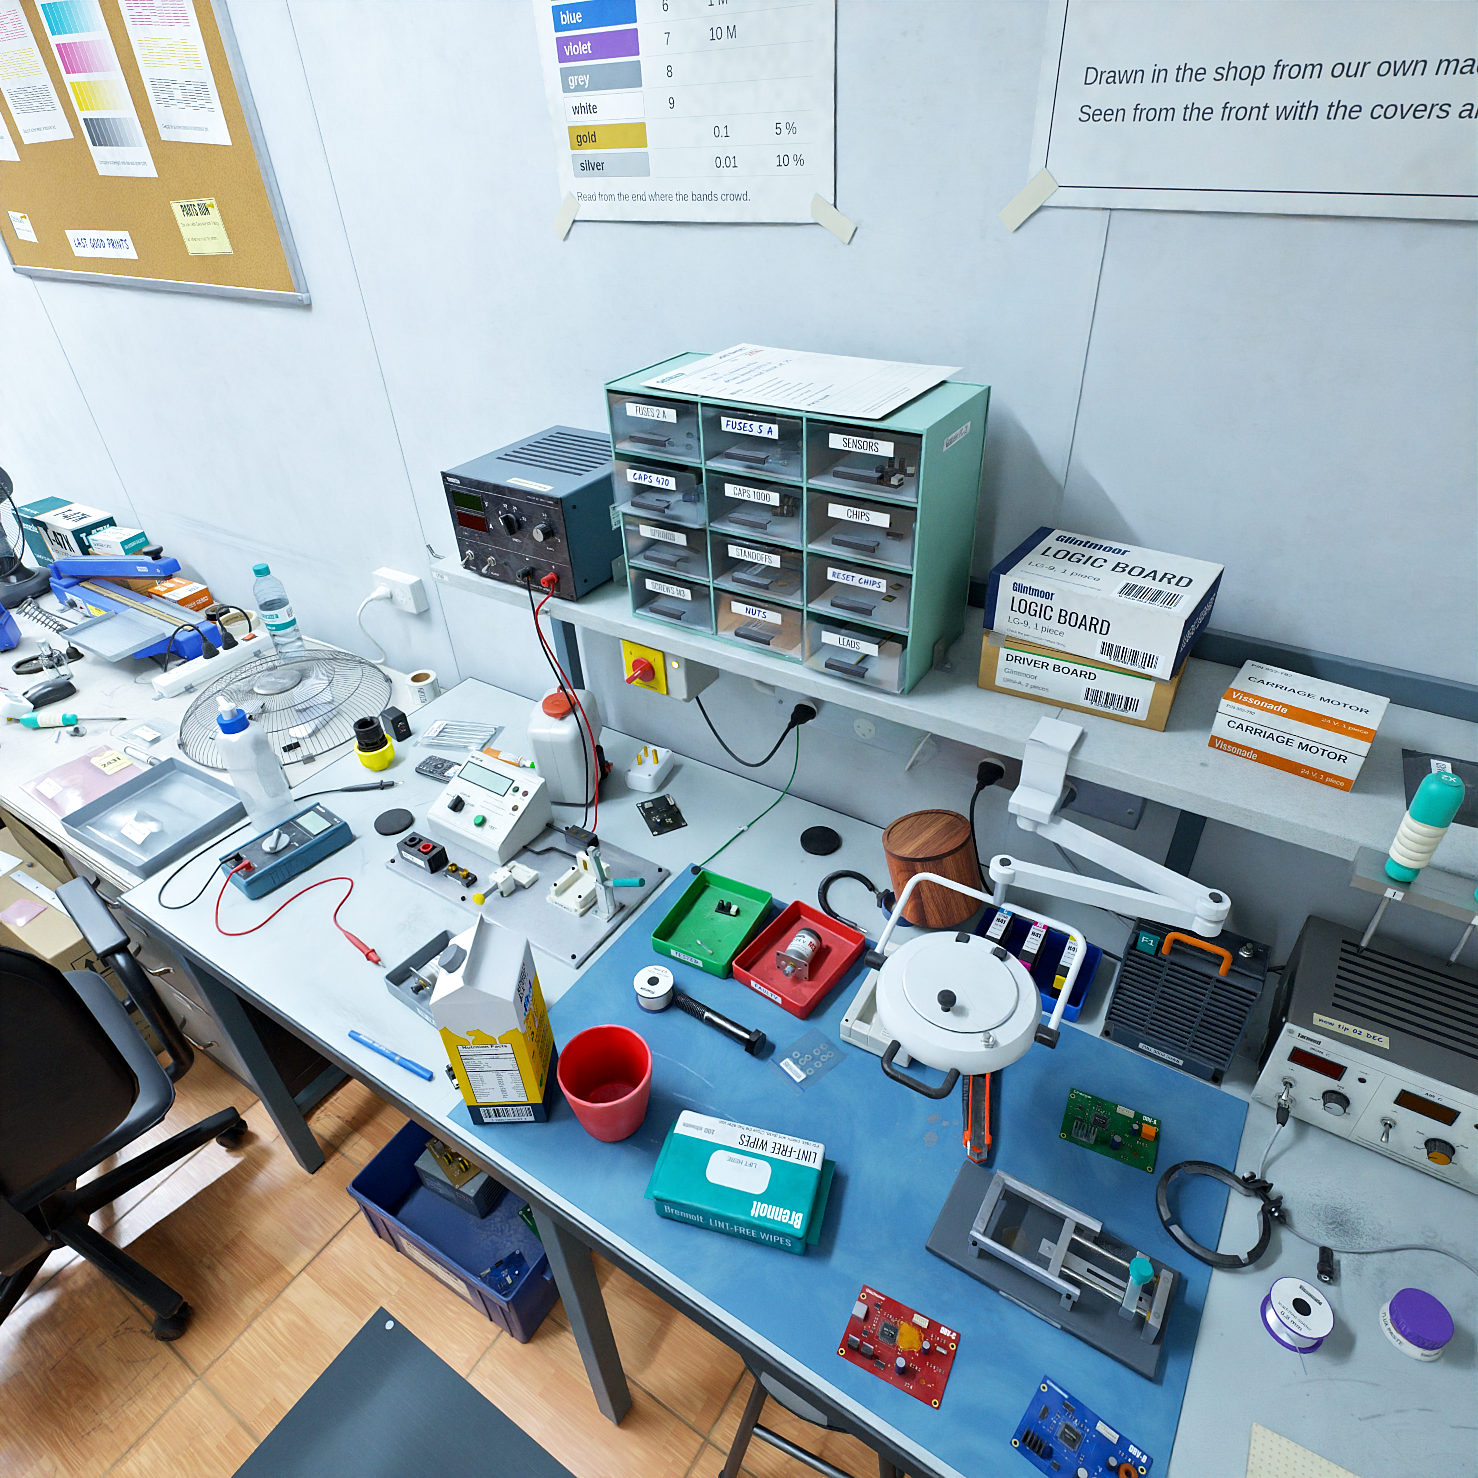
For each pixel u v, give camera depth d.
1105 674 0.956
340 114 1.392
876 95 0.977
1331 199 0.813
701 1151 0.998
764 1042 1.148
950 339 1.065
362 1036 1.185
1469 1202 0.963
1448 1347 0.856
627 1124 1.036
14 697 1.957
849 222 1.058
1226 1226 0.954
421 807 1.579
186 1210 1.836
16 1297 1.622
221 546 2.315
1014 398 1.059
